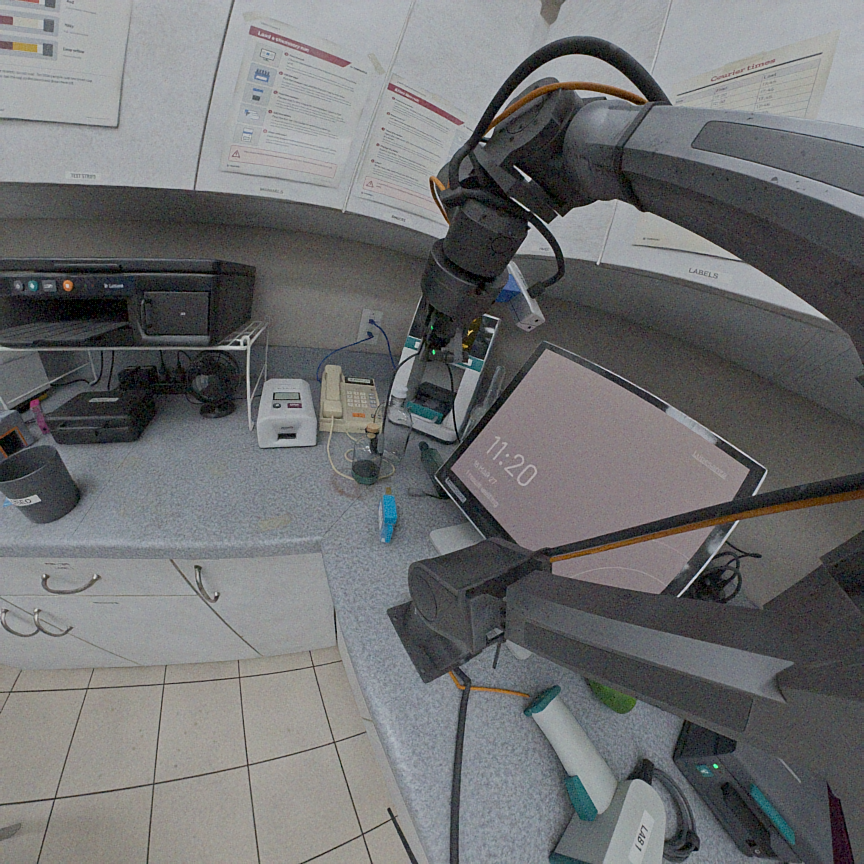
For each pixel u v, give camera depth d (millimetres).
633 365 478
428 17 142
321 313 704
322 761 392
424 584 170
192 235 394
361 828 249
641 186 62
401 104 244
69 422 206
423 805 85
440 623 152
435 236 436
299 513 343
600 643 73
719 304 162
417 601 181
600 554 211
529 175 111
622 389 254
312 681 625
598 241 253
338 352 779
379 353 866
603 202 229
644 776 84
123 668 340
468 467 358
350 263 655
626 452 230
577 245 283
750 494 127
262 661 617
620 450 235
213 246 441
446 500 465
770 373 199
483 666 214
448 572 163
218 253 459
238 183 234
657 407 219
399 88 222
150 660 348
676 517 104
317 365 769
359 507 393
